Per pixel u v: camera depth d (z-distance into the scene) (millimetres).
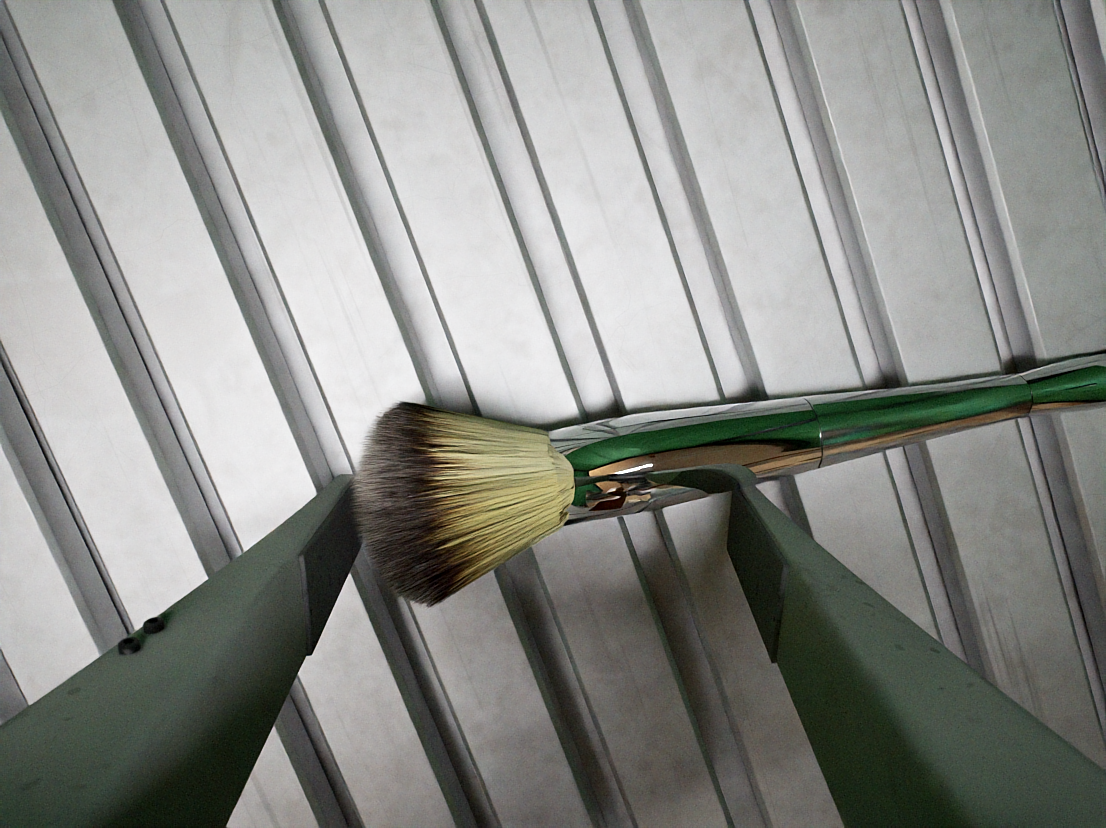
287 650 128
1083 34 179
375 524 154
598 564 188
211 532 193
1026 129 176
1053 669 195
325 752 207
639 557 201
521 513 153
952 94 181
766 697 194
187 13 169
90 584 192
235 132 173
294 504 185
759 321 181
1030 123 176
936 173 177
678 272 179
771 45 184
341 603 188
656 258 178
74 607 187
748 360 184
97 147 172
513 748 195
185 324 178
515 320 180
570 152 175
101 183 173
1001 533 189
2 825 72
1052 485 197
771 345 182
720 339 193
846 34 172
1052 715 197
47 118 183
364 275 178
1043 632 193
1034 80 175
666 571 202
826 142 178
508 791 196
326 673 191
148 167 173
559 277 190
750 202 177
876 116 175
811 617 123
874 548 189
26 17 168
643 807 198
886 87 174
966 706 95
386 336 180
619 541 188
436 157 174
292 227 176
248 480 184
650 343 181
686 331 181
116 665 98
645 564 201
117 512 184
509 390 182
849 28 172
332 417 183
